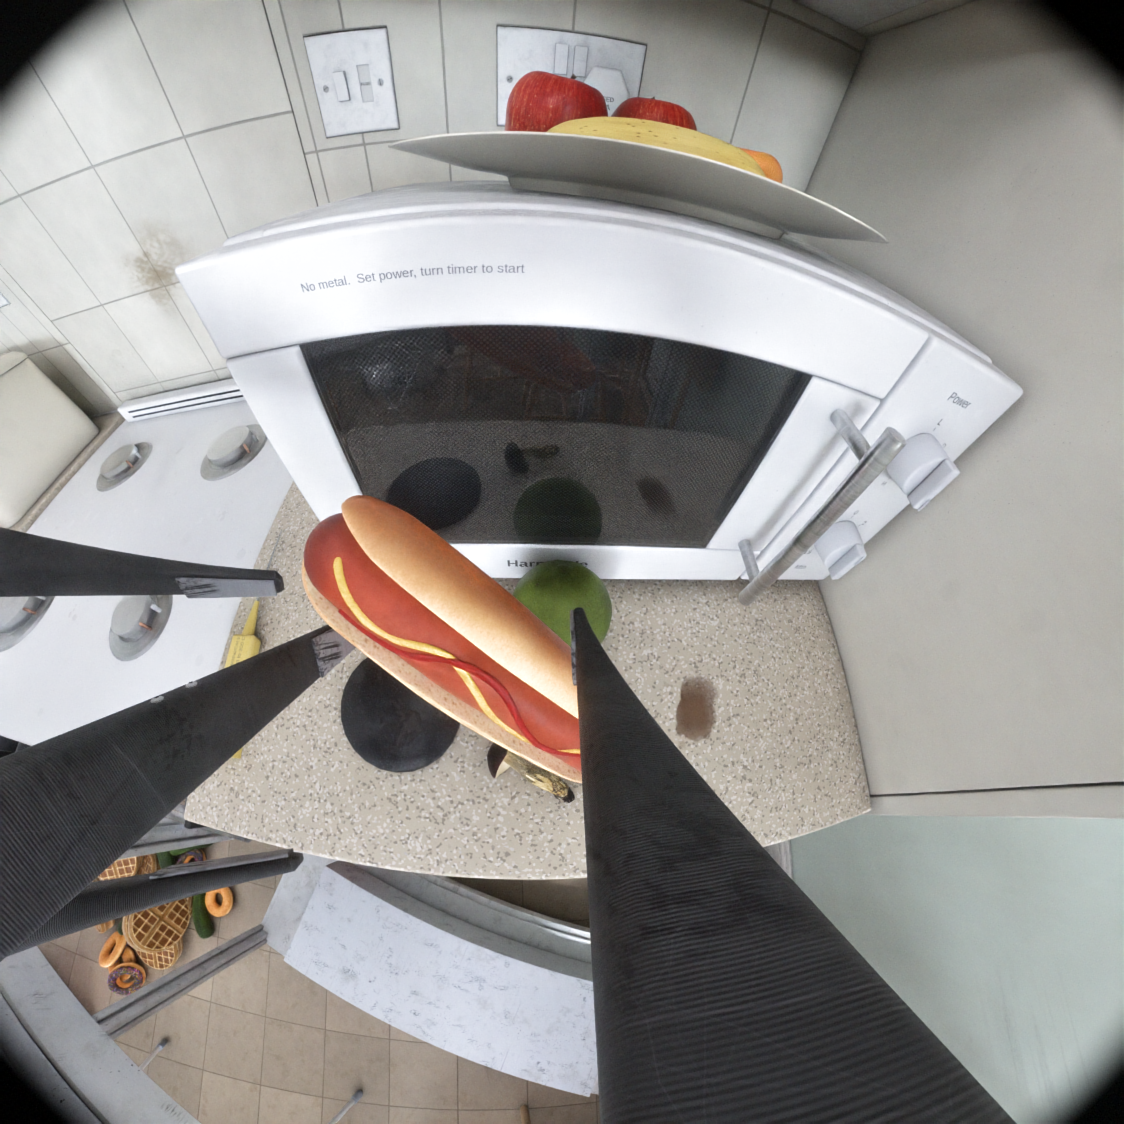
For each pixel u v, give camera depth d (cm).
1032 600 12.7
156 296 28.5
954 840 37.5
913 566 22.1
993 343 13.4
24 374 24.0
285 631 26.1
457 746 23.7
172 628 25.0
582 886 83.9
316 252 8.3
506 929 65.5
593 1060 43.4
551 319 12.0
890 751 22.2
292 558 29.7
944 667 18.6
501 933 64.8
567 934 66.2
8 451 24.0
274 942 53.1
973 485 16.5
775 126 20.8
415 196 12.5
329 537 7.8
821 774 24.1
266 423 14.1
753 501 21.9
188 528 31.0
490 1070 51.7
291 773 20.5
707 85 18.6
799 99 18.2
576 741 12.0
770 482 20.3
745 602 25.2
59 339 27.5
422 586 8.3
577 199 12.6
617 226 9.0
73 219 17.6
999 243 11.2
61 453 31.6
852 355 12.3
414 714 23.8
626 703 5.3
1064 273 8.6
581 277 10.5
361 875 65.0
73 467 33.3
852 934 50.7
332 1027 51.7
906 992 34.5
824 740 25.6
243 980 52.8
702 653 29.2
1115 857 16.8
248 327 9.9
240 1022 46.5
